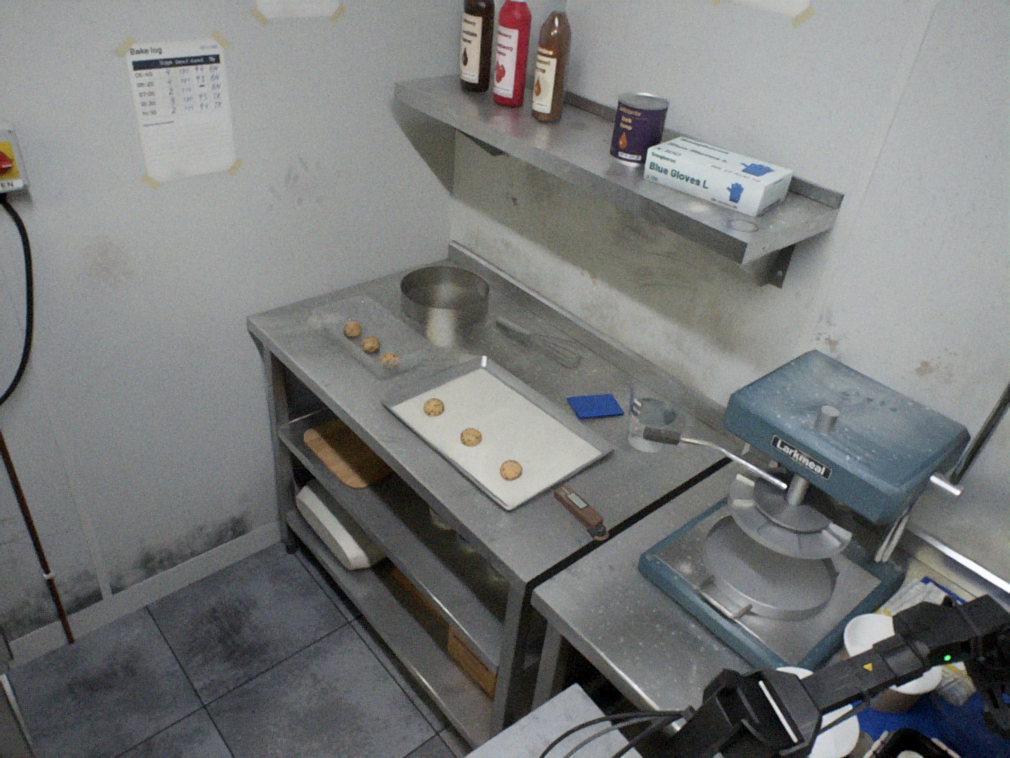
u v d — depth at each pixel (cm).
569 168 158.6
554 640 148.9
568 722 129.4
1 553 201.1
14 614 212.4
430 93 189.1
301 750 208.1
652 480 171.8
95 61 161.3
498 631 178.0
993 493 145.3
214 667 225.6
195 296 201.4
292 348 201.6
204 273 199.9
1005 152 126.6
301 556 261.4
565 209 206.2
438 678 206.3
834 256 153.4
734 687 91.5
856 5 136.4
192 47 171.9
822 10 140.9
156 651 228.3
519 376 200.2
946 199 135.3
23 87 155.4
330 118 202.0
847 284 153.6
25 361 177.0
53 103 160.0
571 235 207.6
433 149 228.6
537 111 177.7
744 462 139.7
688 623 141.1
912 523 159.0
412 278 229.6
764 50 151.3
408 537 198.8
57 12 153.2
